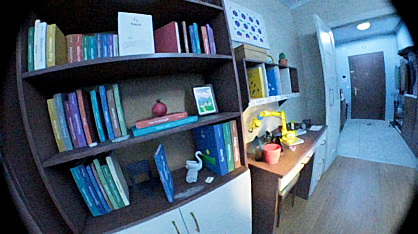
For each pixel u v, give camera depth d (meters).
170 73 0.763
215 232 0.650
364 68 2.782
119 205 0.487
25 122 0.218
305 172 1.169
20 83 0.199
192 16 0.634
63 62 0.329
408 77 1.410
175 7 0.527
